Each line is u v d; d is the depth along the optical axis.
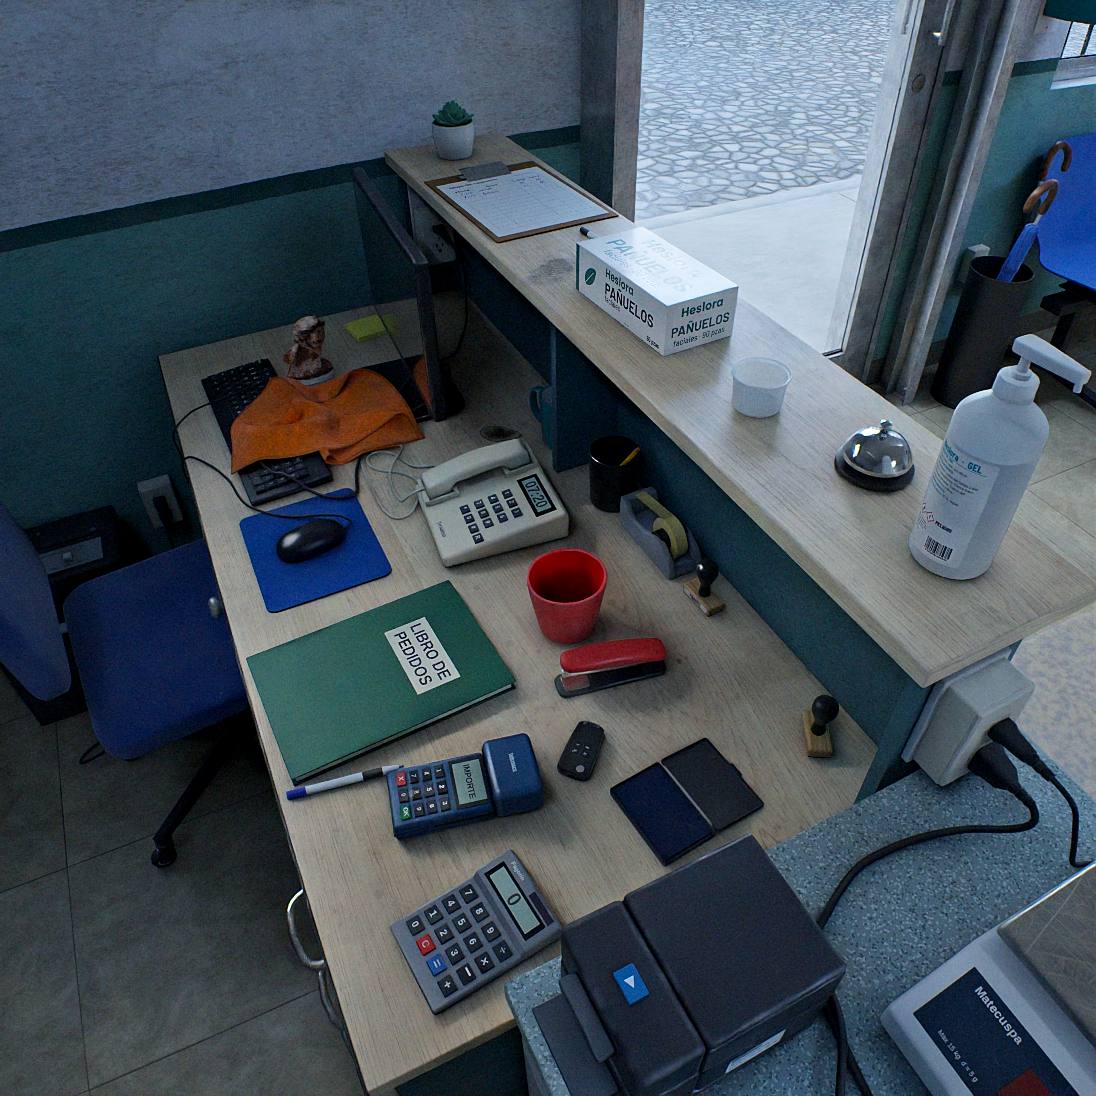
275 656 1.131
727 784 0.998
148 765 1.892
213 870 1.707
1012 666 0.765
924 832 0.782
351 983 0.838
